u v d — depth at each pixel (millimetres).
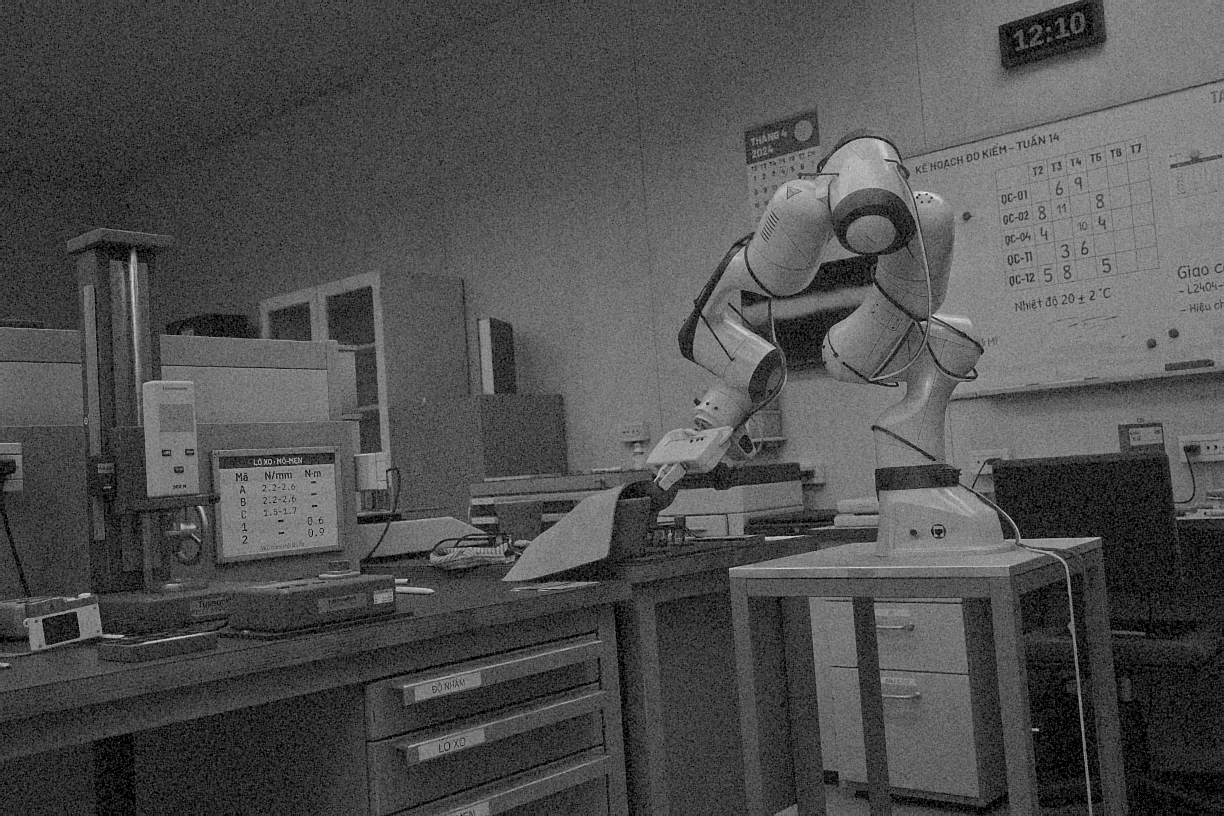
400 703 1476
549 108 4827
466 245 5153
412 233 5392
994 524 1831
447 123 5237
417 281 4961
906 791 3149
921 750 3101
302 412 2208
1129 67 3339
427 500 4615
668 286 4420
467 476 4465
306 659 1355
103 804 1919
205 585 1704
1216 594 3147
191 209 6655
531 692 1649
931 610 3084
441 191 5262
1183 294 3233
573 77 4740
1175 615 3214
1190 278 3221
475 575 2057
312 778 1522
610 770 1706
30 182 6789
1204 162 3199
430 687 1471
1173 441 3260
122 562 1755
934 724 3078
